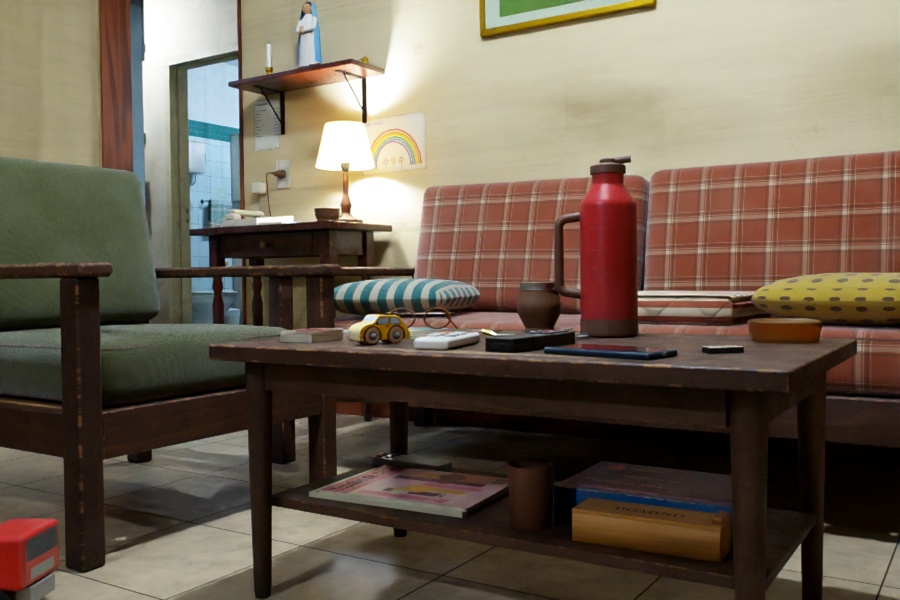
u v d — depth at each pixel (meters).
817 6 2.379
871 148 2.315
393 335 1.347
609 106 2.714
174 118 6.098
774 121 2.447
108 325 2.141
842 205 2.155
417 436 2.833
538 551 1.169
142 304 2.271
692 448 2.579
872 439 1.612
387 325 1.341
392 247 3.187
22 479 2.285
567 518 1.281
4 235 1.988
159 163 6.148
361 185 3.259
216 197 8.096
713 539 1.080
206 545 1.695
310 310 2.099
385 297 2.322
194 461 2.486
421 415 3.024
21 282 2.000
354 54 3.261
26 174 2.069
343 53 3.290
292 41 3.429
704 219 2.337
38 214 2.068
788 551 1.127
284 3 3.447
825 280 1.758
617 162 1.447
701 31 2.553
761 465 0.973
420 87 3.102
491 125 2.947
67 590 1.456
